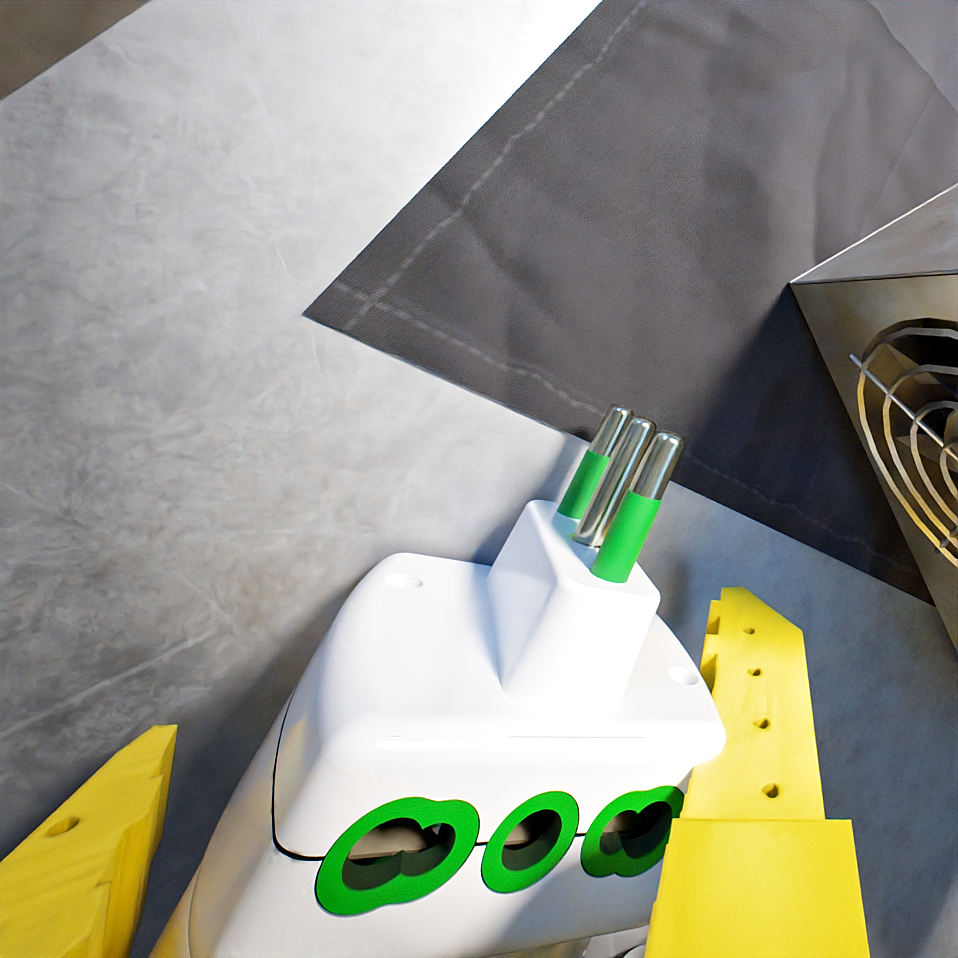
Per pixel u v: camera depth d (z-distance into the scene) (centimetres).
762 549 12.4
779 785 6.5
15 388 6.5
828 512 13.4
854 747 13.6
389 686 5.4
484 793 5.3
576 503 8.9
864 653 14.0
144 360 7.1
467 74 9.4
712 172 12.0
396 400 8.6
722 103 12.2
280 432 7.8
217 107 7.6
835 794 13.2
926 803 15.0
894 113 15.4
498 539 9.3
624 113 10.9
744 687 8.0
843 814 13.3
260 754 5.9
